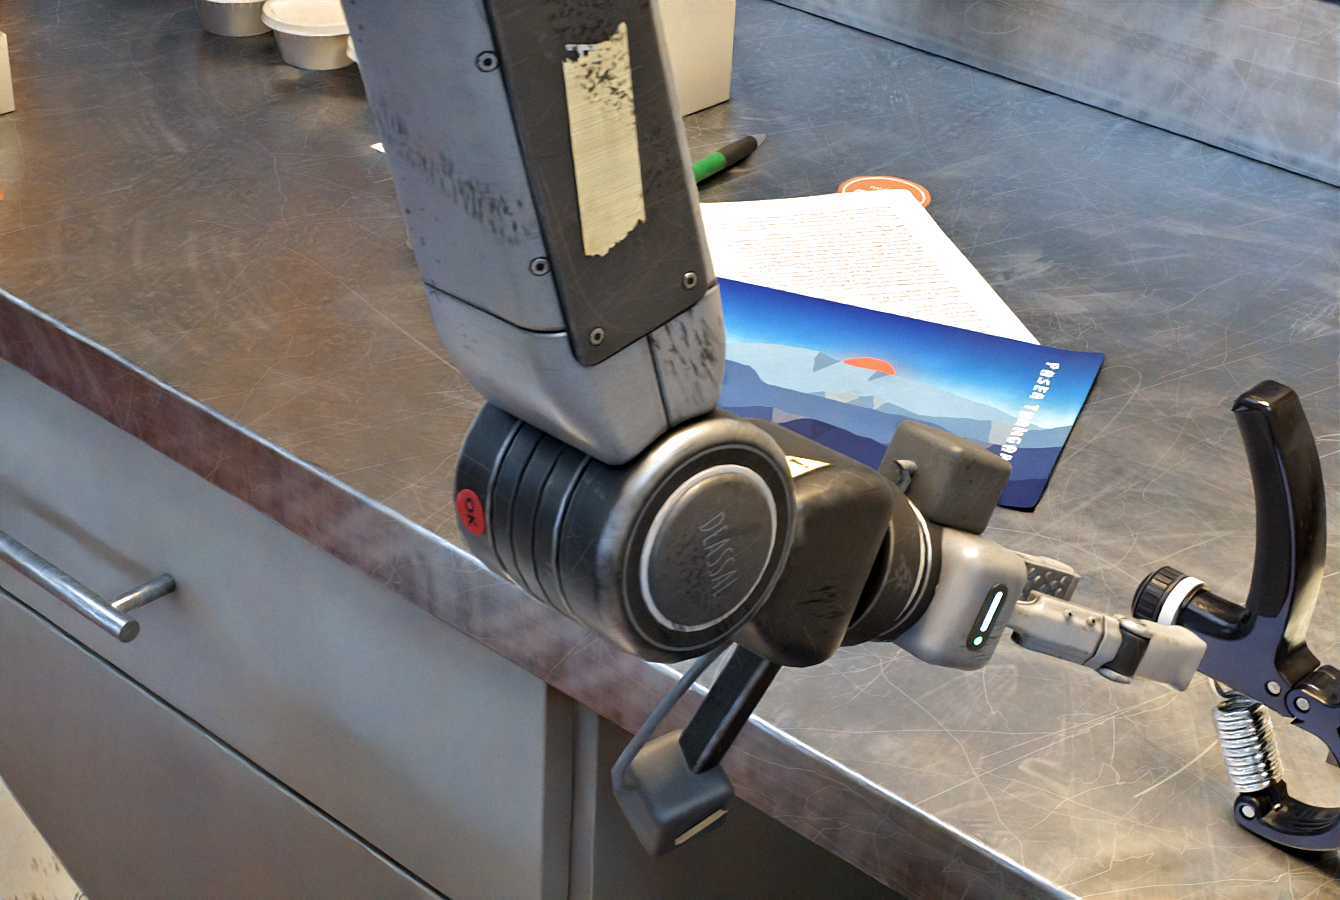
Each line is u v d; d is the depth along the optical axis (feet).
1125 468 3.035
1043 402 3.180
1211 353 3.348
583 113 1.363
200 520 3.257
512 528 1.576
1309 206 3.854
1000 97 4.240
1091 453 3.066
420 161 1.415
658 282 1.455
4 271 3.389
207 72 4.151
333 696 3.186
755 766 2.534
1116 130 4.121
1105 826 2.370
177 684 3.495
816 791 2.477
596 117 1.371
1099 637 1.931
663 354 1.484
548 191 1.368
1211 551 2.860
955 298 3.465
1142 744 2.498
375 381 3.145
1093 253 3.641
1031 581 2.115
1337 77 3.854
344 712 3.182
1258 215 3.810
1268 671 2.274
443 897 3.200
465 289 1.459
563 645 2.698
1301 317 3.471
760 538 1.574
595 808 2.965
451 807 3.082
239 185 3.710
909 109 4.162
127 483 3.364
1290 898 2.284
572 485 1.529
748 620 1.612
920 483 1.817
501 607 2.756
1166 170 3.964
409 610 2.970
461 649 2.920
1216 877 2.307
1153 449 3.084
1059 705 2.554
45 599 3.701
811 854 3.530
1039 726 2.518
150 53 4.222
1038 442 3.074
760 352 3.271
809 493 1.639
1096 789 2.424
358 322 3.300
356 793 3.244
